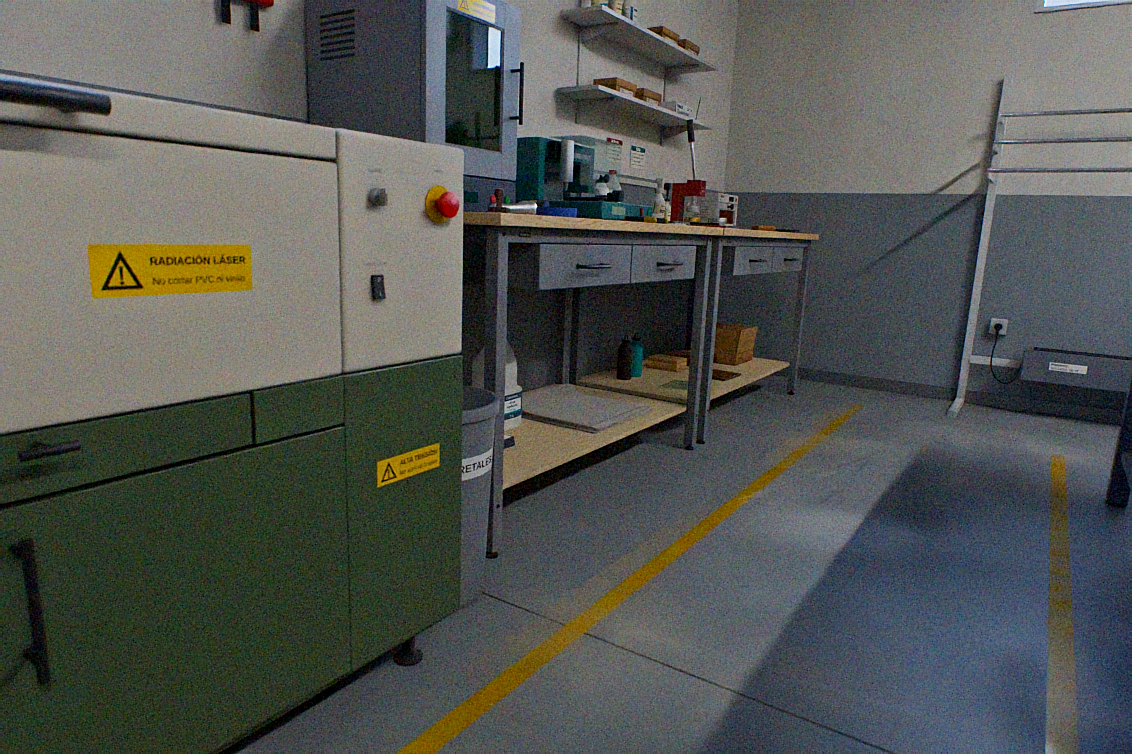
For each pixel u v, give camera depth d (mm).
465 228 1806
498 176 2078
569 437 2447
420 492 1312
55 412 798
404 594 1316
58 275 780
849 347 4396
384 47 1854
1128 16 3439
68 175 774
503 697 1357
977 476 2779
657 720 1311
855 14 4102
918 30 3940
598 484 2529
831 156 4290
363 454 1184
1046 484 2715
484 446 1614
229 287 947
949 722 1333
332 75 1976
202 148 892
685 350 4393
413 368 1251
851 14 4113
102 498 853
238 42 1882
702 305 2843
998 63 3760
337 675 1207
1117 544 2178
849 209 4278
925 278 4107
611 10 2915
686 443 2973
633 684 1413
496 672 1434
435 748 1216
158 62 1726
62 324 791
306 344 1061
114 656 891
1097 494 2624
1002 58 3747
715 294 2931
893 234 4165
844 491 2555
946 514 2373
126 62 1668
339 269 1097
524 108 2894
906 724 1324
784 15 4316
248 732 1098
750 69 4476
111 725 900
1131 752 1266
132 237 838
